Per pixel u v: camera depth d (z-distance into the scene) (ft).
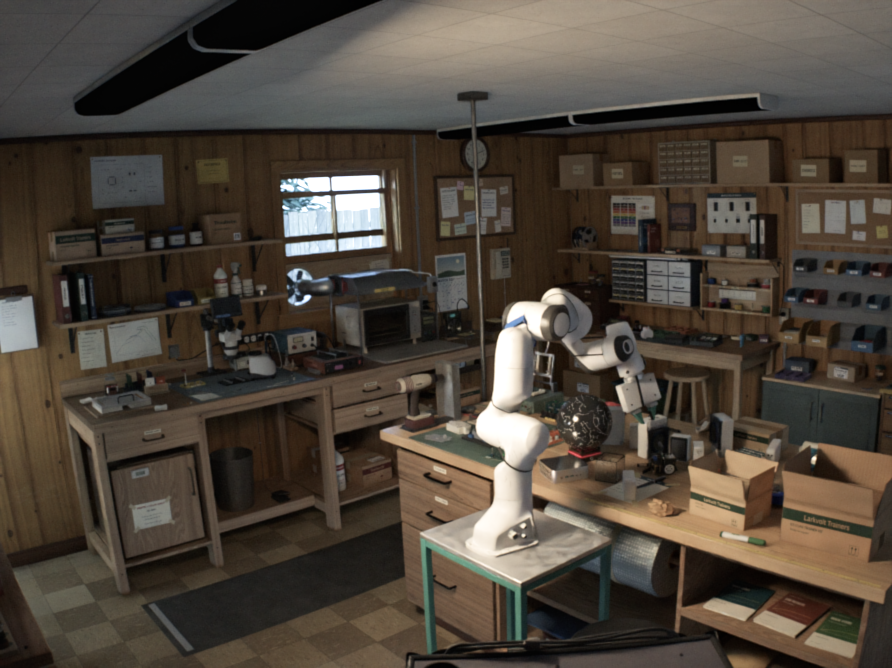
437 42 7.273
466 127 16.661
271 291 15.382
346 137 16.252
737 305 17.028
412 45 7.367
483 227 18.896
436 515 10.014
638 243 18.608
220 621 10.928
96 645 10.085
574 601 8.533
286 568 12.713
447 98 11.801
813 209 15.502
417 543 10.447
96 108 8.221
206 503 12.574
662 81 10.302
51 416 12.783
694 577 7.263
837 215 15.082
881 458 6.336
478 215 11.444
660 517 7.242
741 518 6.758
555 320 7.109
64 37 5.585
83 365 13.109
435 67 8.777
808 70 8.919
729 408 17.847
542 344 20.682
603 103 13.076
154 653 9.983
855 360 15.193
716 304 17.756
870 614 5.652
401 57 8.009
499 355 7.193
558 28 6.758
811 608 6.770
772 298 16.252
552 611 9.519
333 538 13.931
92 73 7.273
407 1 5.592
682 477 8.229
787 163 15.865
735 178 16.128
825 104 12.688
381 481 15.319
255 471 15.559
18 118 9.735
